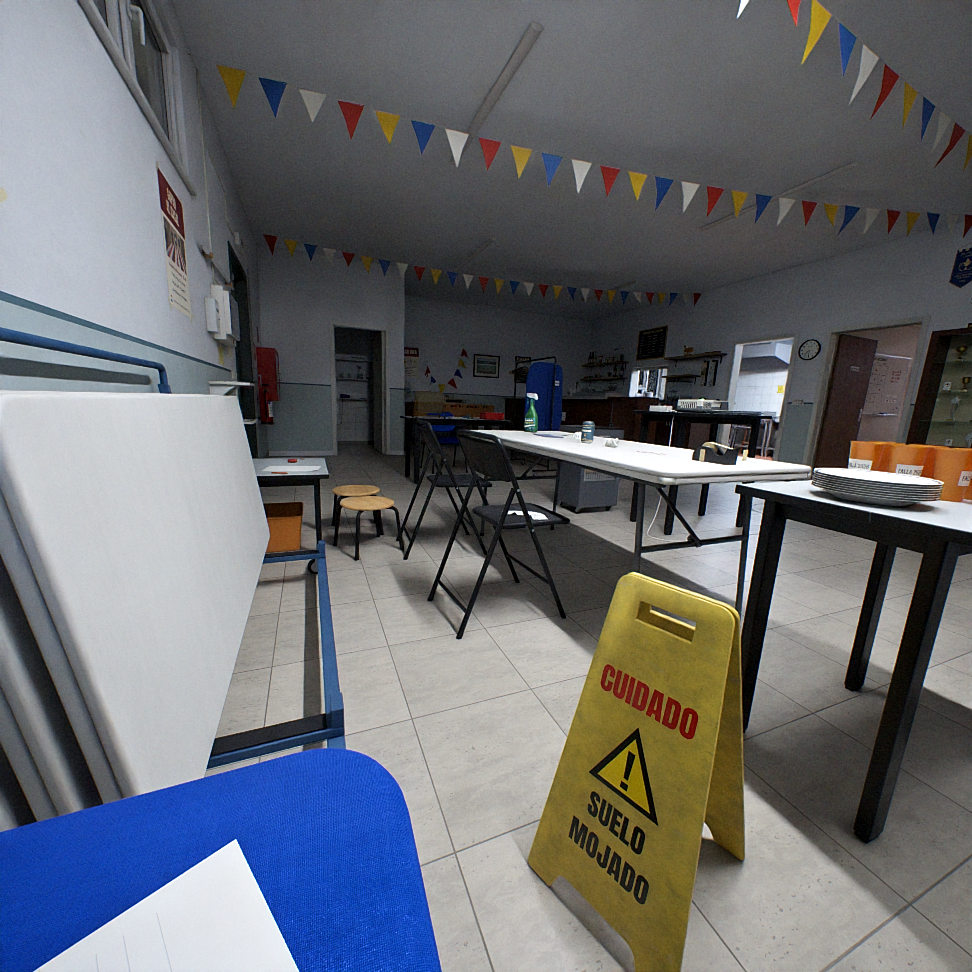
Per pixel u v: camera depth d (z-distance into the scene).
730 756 0.800
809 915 0.789
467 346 9.018
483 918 0.764
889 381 6.508
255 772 0.385
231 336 3.096
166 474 0.939
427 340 8.673
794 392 5.928
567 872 0.794
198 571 1.023
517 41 2.427
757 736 1.222
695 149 3.358
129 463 0.769
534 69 2.625
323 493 4.081
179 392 2.105
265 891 0.289
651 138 3.244
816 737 1.228
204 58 2.644
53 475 0.546
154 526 0.823
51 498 0.533
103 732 0.566
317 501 2.401
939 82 2.598
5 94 0.930
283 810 0.348
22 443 0.500
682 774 0.686
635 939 0.695
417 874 0.313
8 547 0.494
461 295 8.227
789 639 1.760
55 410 0.577
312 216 4.897
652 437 5.773
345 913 0.280
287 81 2.809
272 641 1.596
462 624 1.658
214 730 0.925
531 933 0.745
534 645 1.640
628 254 5.691
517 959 0.709
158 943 0.259
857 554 2.899
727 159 3.473
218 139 3.406
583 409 6.859
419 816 0.946
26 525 0.494
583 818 0.789
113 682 0.587
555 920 0.765
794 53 2.432
